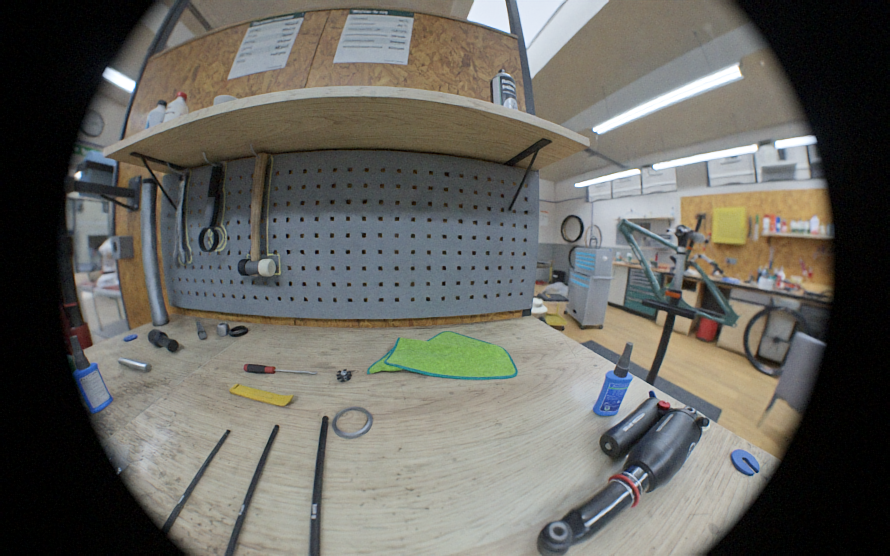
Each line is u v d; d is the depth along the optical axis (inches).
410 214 17.38
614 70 45.14
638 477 2.90
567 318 105.27
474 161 18.10
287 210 14.72
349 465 5.21
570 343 15.18
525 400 9.29
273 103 7.66
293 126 10.57
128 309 9.24
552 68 54.48
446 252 18.54
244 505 2.23
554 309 121.91
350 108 9.88
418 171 17.05
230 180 13.20
